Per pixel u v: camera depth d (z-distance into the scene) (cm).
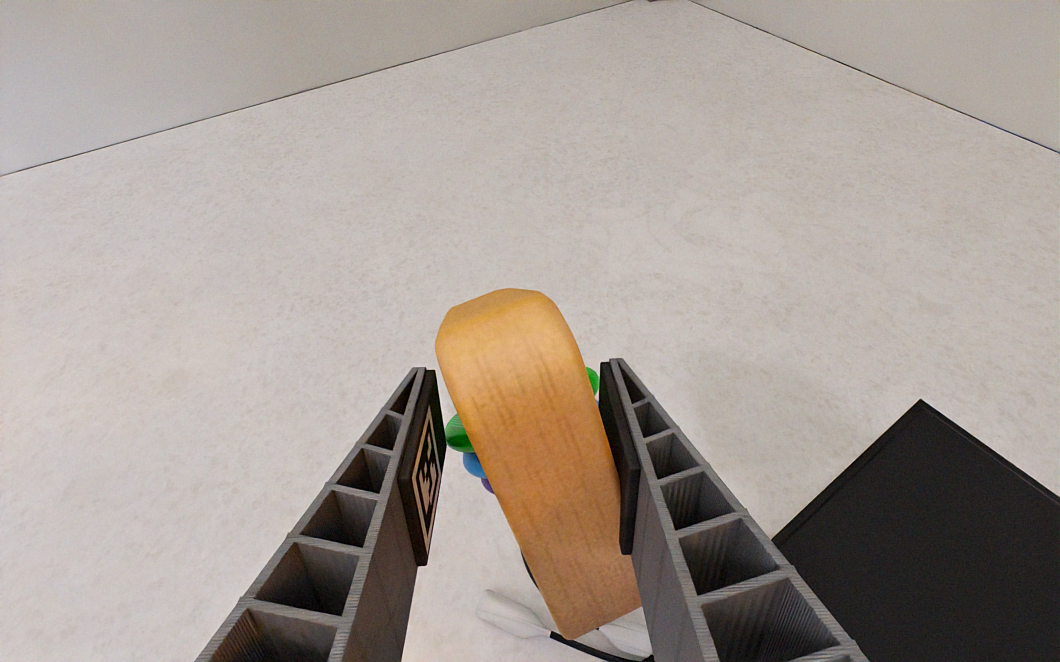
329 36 66.9
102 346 41.4
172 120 63.7
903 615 27.2
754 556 7.0
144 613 28.6
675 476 7.9
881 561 28.9
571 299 43.0
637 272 44.9
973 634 26.5
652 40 76.7
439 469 10.7
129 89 59.4
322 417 36.4
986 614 27.1
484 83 69.4
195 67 61.4
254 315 43.0
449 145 59.4
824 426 34.7
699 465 8.1
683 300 42.5
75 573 30.1
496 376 7.6
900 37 62.5
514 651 26.9
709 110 62.7
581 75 70.0
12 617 28.7
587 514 9.1
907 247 45.8
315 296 44.3
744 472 32.8
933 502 31.0
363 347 40.4
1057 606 27.2
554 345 7.7
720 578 7.8
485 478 11.7
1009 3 52.8
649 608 8.1
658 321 41.2
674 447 8.9
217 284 45.6
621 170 55.0
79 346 41.5
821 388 36.6
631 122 61.5
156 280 46.2
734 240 47.2
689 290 43.3
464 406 7.6
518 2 77.4
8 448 35.6
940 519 30.3
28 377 39.6
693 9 84.2
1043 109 54.1
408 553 8.7
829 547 29.5
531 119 62.7
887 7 62.3
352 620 6.0
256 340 41.3
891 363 37.8
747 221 48.8
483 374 7.6
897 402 35.7
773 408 35.7
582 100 65.4
